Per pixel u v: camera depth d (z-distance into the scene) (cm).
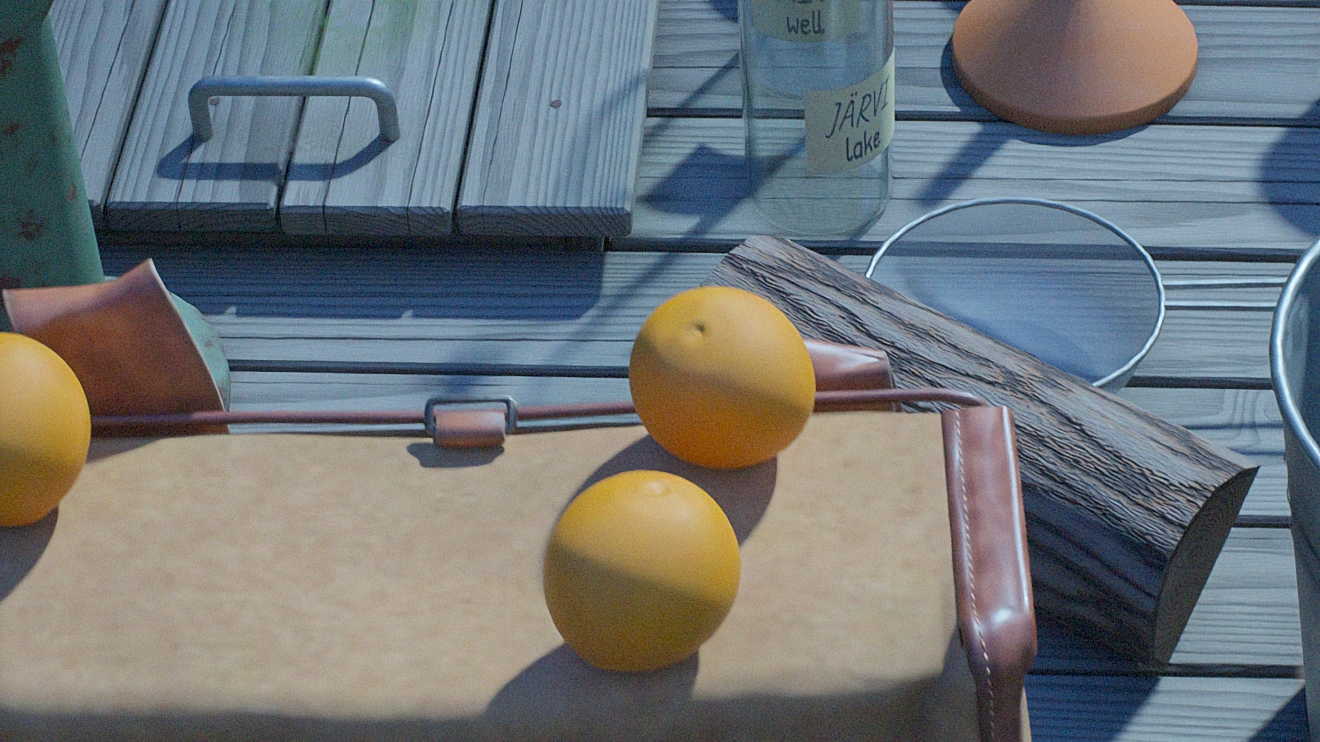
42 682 85.9
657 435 88.5
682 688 85.0
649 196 195.0
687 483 84.0
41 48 164.9
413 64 197.5
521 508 90.3
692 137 198.8
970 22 202.1
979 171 195.2
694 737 85.3
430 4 201.8
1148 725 163.6
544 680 85.8
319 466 91.5
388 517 90.2
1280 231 190.0
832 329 170.5
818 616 86.3
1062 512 162.3
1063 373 169.4
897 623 86.1
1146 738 163.0
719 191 195.0
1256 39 203.2
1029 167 195.2
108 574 88.7
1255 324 184.4
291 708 85.6
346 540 89.6
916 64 202.9
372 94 189.9
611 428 92.7
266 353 186.7
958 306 185.1
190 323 186.1
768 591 87.0
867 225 192.1
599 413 92.4
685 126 199.5
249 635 87.0
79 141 193.9
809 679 85.0
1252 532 172.8
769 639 85.8
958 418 91.3
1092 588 161.9
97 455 92.2
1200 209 191.8
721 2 208.4
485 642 86.9
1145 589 160.1
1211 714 163.9
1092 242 183.6
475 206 187.8
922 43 204.4
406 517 90.2
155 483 91.2
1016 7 199.2
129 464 91.9
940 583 87.3
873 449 90.7
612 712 85.1
